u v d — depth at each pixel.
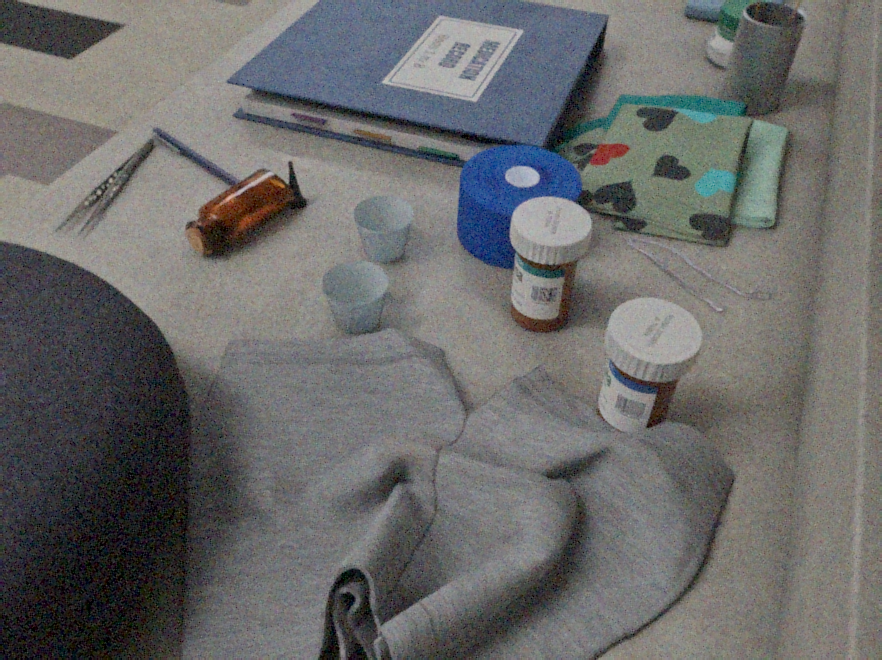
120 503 0.344
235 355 0.505
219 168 0.649
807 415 0.464
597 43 0.825
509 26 0.780
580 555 0.409
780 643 0.375
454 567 0.403
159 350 0.400
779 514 0.434
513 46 0.749
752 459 0.460
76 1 2.994
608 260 0.585
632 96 0.735
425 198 0.636
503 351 0.518
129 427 0.358
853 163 0.558
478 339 0.525
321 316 0.538
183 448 0.407
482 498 0.400
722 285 0.568
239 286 0.558
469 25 0.779
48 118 2.397
